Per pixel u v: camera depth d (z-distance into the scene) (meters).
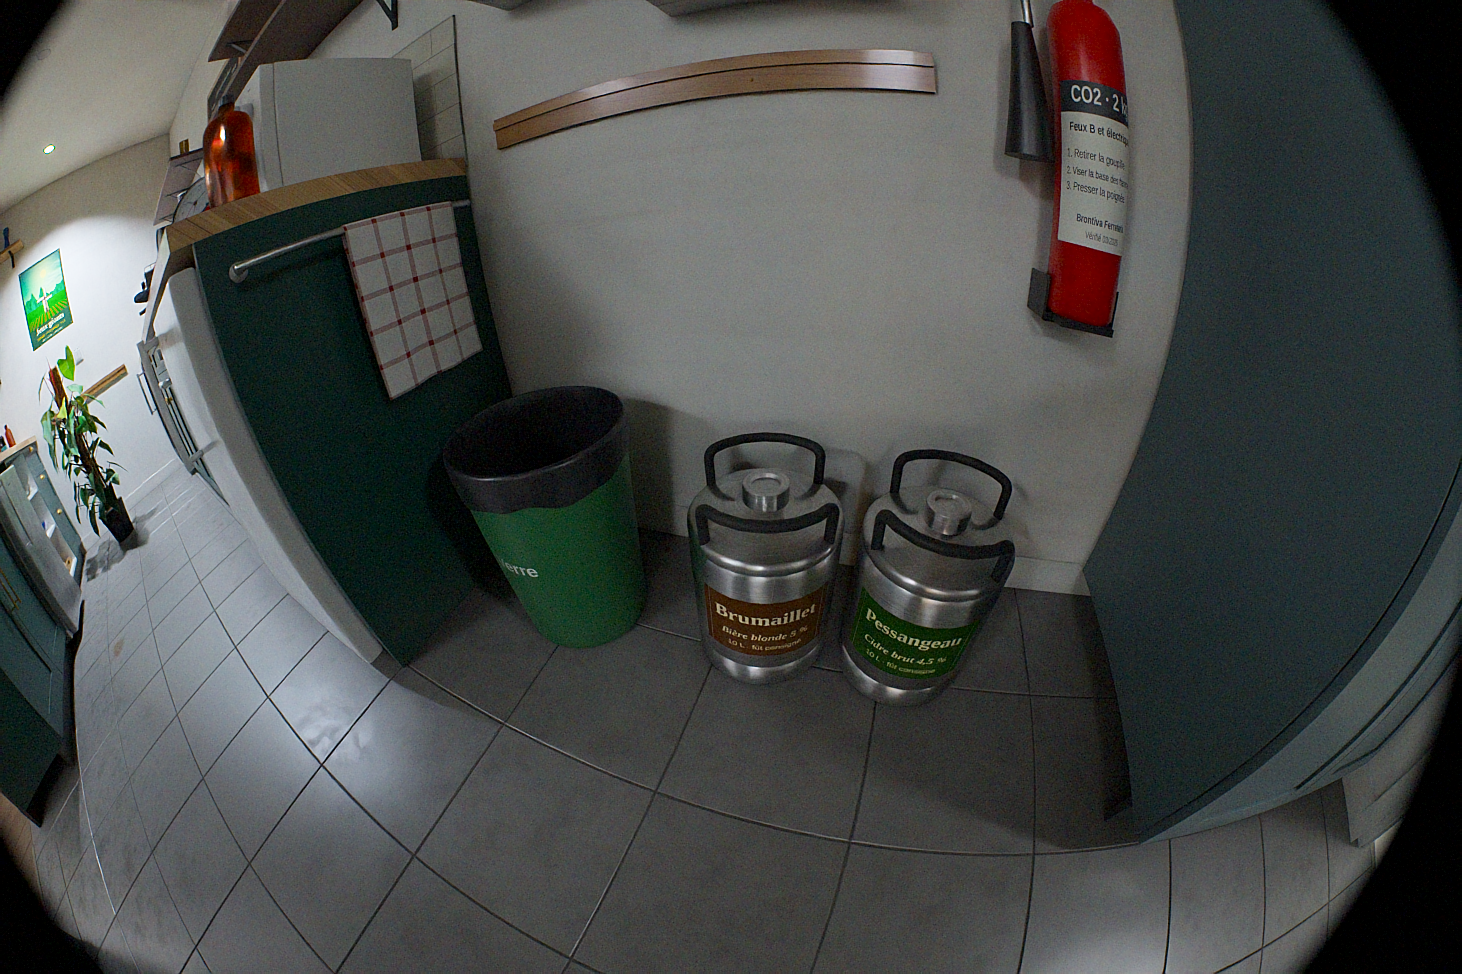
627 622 0.840
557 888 0.439
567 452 0.884
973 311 0.597
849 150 0.538
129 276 1.199
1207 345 0.352
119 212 0.915
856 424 0.779
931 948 0.309
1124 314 0.481
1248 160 0.163
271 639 0.793
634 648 0.817
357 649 0.695
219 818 0.362
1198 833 0.243
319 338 0.546
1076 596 0.757
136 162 0.871
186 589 0.912
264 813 0.420
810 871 0.449
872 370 0.716
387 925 0.330
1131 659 0.471
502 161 0.717
